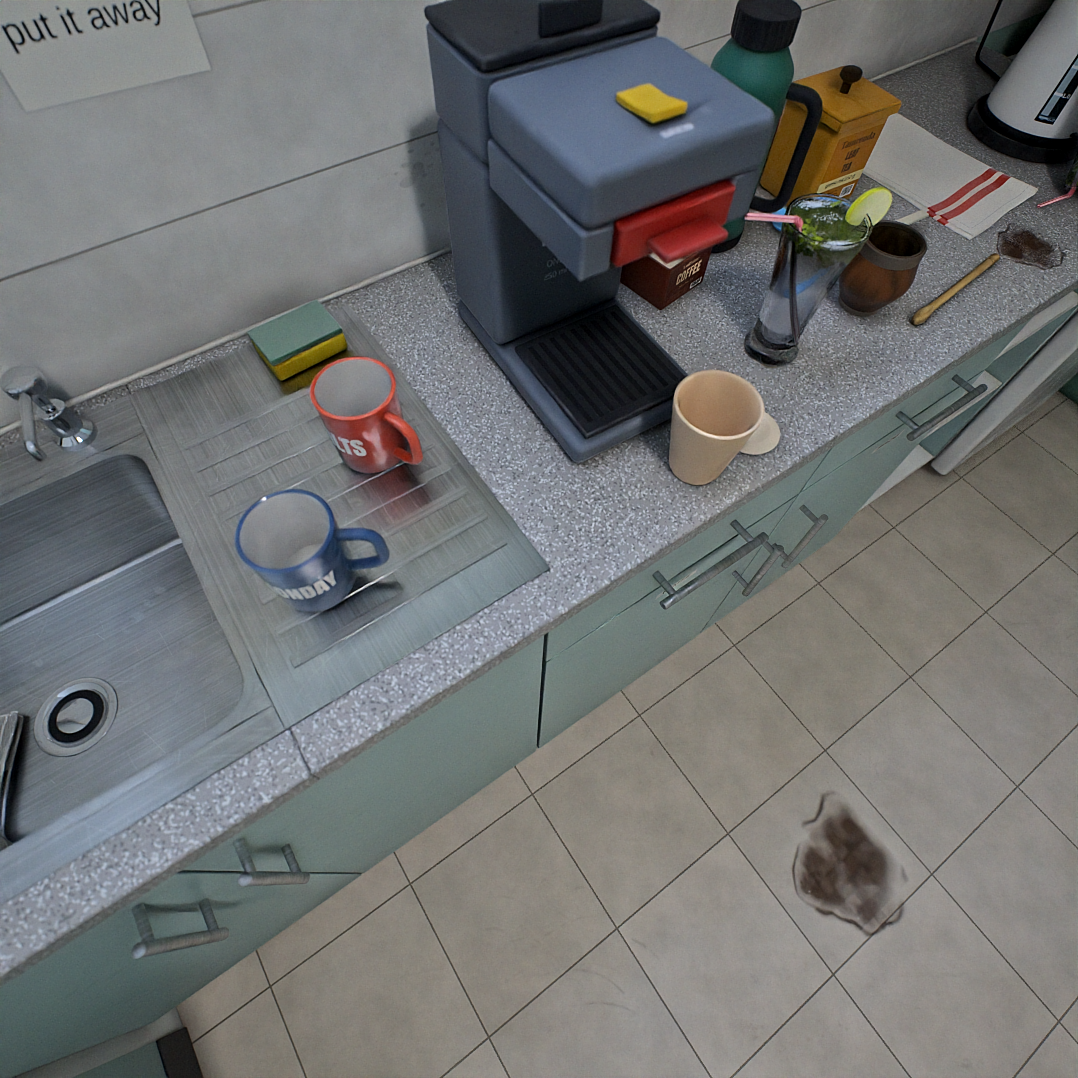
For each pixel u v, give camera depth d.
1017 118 0.941
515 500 0.634
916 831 1.309
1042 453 1.816
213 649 0.714
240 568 0.588
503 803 1.319
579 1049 1.119
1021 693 1.460
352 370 0.608
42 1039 0.700
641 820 1.309
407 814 0.970
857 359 0.743
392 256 0.785
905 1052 1.126
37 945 0.440
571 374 0.664
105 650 0.710
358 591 0.579
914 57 1.101
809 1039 1.133
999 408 1.490
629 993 1.161
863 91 0.793
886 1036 1.137
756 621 1.536
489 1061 1.108
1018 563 1.633
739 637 1.515
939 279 0.820
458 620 0.567
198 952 0.836
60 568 0.713
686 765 1.365
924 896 1.250
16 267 0.562
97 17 0.472
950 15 1.072
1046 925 1.229
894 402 0.724
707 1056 1.118
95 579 0.751
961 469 1.781
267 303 0.733
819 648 1.505
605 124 0.428
